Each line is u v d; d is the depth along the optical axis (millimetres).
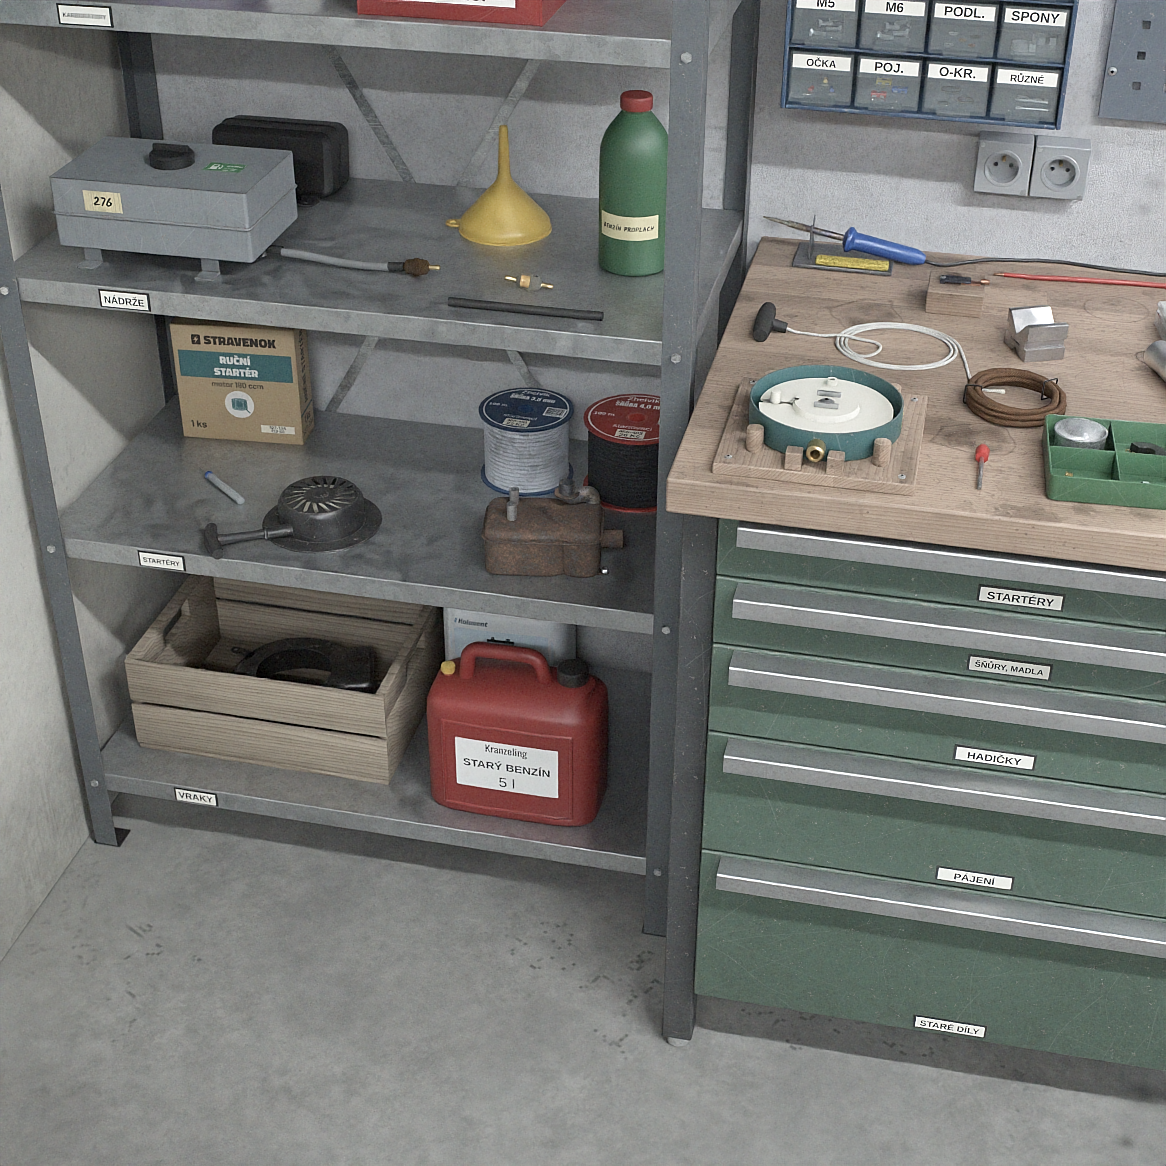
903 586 1909
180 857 2704
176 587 2953
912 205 2384
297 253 2249
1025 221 2362
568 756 2483
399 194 2474
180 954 2531
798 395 1927
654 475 2478
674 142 1939
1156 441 1922
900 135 2338
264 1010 2442
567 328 2103
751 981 2265
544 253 2297
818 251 2373
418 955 2534
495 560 2340
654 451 2457
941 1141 2260
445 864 2697
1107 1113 2299
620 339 2084
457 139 2478
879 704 1955
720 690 2035
